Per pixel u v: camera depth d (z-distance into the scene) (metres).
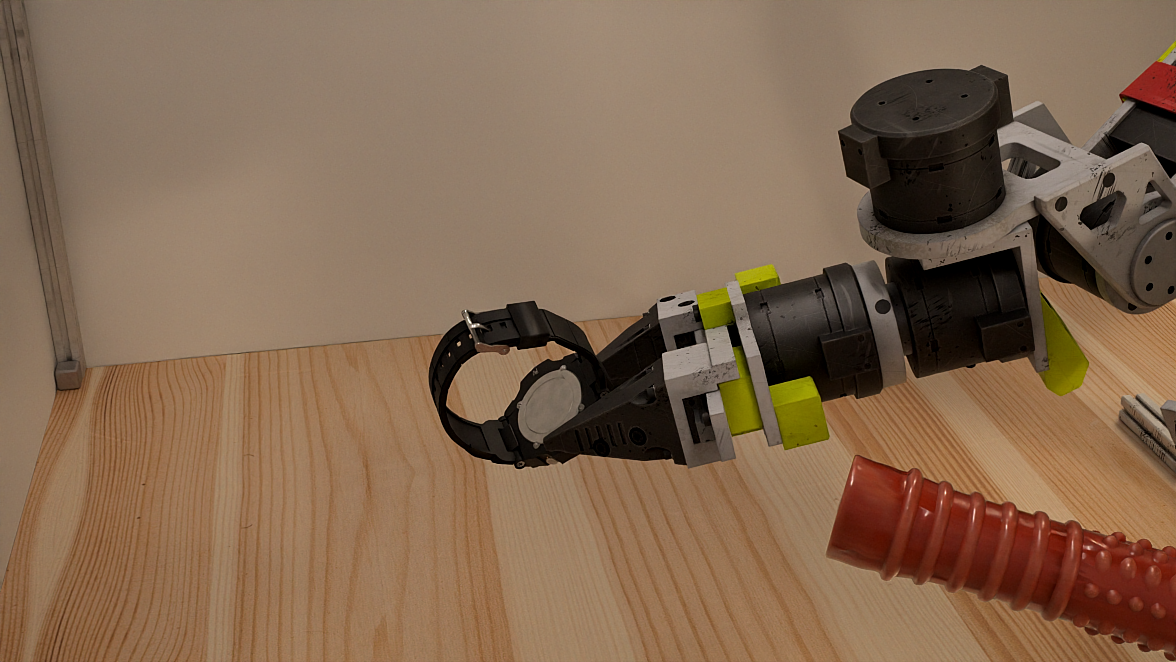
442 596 0.965
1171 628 0.521
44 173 1.175
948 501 0.538
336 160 1.234
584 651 0.911
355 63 1.204
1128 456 1.106
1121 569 0.526
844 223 1.342
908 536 0.534
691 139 1.283
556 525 1.038
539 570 0.989
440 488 1.084
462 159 1.253
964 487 1.072
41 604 0.963
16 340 1.098
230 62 1.186
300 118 1.214
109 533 1.038
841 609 0.944
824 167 1.316
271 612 0.952
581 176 1.279
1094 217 0.687
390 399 1.209
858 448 1.125
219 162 1.217
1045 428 1.146
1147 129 0.713
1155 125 0.711
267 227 1.247
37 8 1.142
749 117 1.284
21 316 1.123
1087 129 1.347
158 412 1.196
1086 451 1.114
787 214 1.328
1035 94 1.323
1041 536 0.532
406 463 1.117
